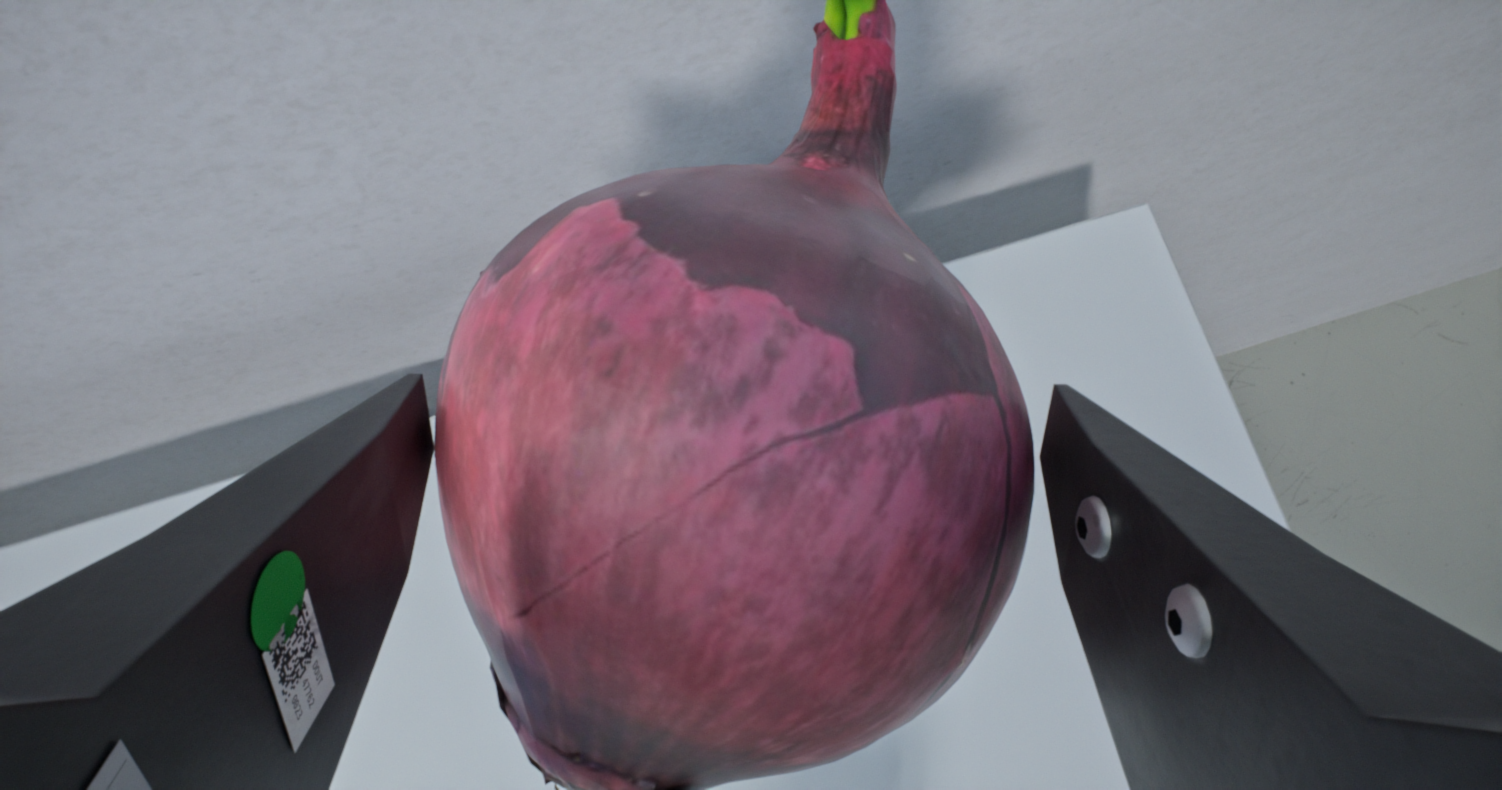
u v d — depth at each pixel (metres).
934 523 0.106
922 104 0.473
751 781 0.428
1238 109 0.592
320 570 0.101
